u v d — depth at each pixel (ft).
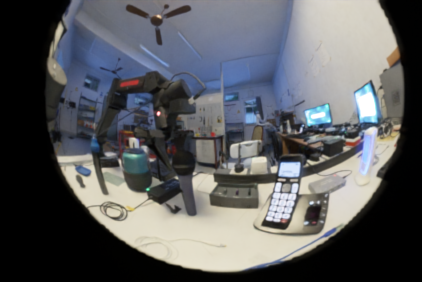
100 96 8.480
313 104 4.629
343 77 2.139
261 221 0.292
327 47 2.670
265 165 0.961
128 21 4.303
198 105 10.093
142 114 16.203
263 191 0.720
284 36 6.944
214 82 15.976
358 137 0.559
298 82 6.395
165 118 0.713
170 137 0.680
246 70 12.893
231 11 5.381
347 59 1.756
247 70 12.899
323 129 2.760
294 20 4.530
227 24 6.414
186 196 0.461
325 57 2.988
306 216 0.179
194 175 1.139
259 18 5.825
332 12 1.578
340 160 0.600
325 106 3.121
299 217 0.201
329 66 2.863
